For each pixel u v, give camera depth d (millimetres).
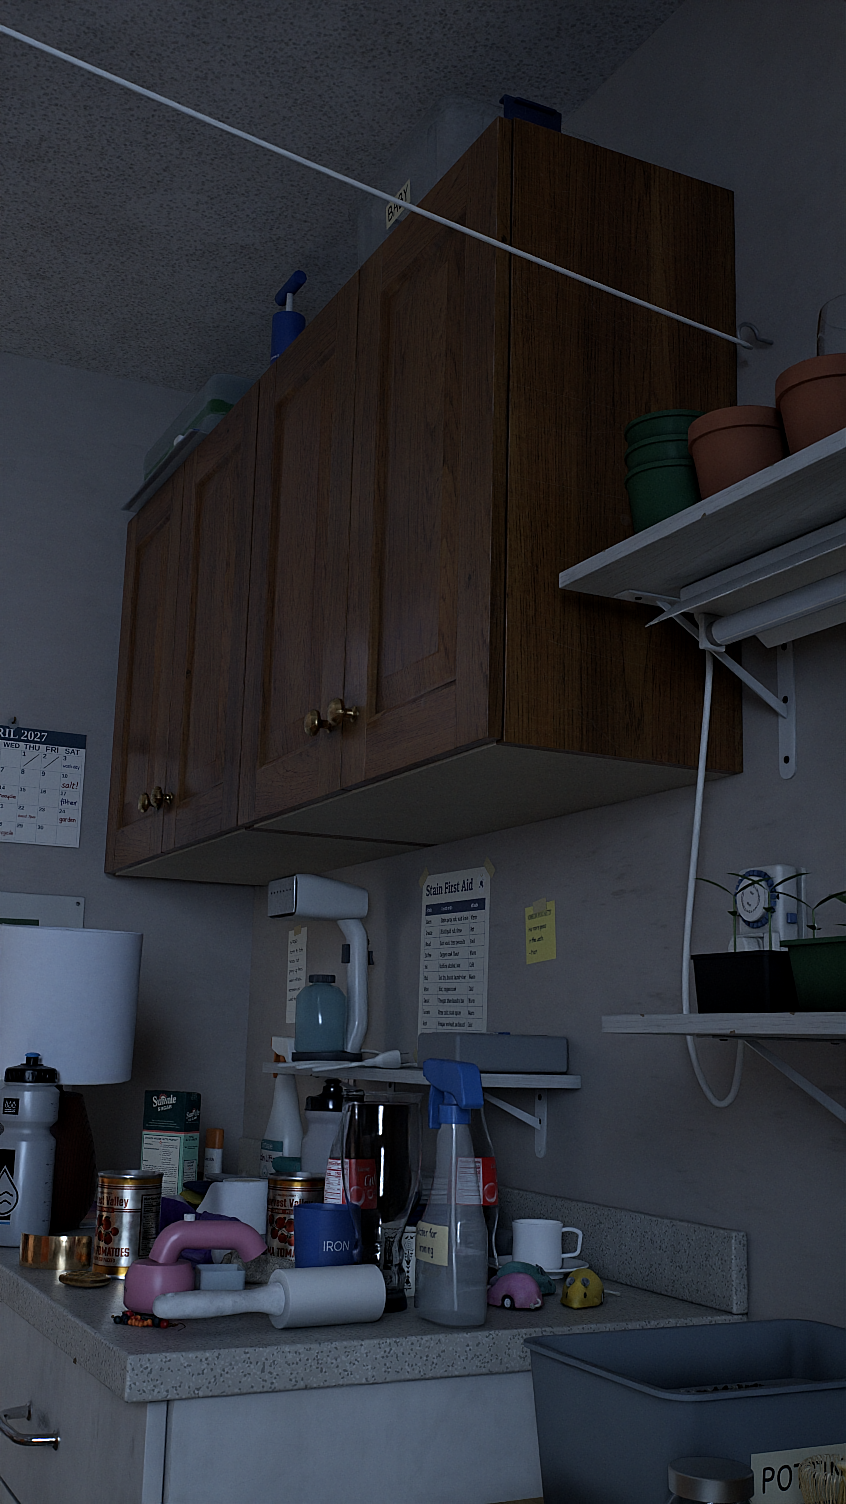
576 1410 1170
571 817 1938
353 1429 1321
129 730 2769
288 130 2202
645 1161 1711
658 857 1754
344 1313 1384
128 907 2870
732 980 1246
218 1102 2886
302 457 2073
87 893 2839
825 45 1640
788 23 1706
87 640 2920
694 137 1855
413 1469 1340
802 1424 1101
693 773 1639
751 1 1776
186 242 2518
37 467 2932
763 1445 1084
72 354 2942
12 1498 1645
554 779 1697
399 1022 2328
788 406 1242
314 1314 1368
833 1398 1116
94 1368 1319
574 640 1555
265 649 2129
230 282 2647
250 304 2724
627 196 1687
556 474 1580
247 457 2294
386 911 2416
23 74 2090
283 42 2008
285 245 2519
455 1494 1354
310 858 2479
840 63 1613
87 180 2344
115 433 3017
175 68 2068
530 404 1579
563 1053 1857
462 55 2025
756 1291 1517
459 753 1577
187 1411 1259
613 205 1676
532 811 1929
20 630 2864
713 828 1666
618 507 1609
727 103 1798
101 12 1959
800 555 1292
